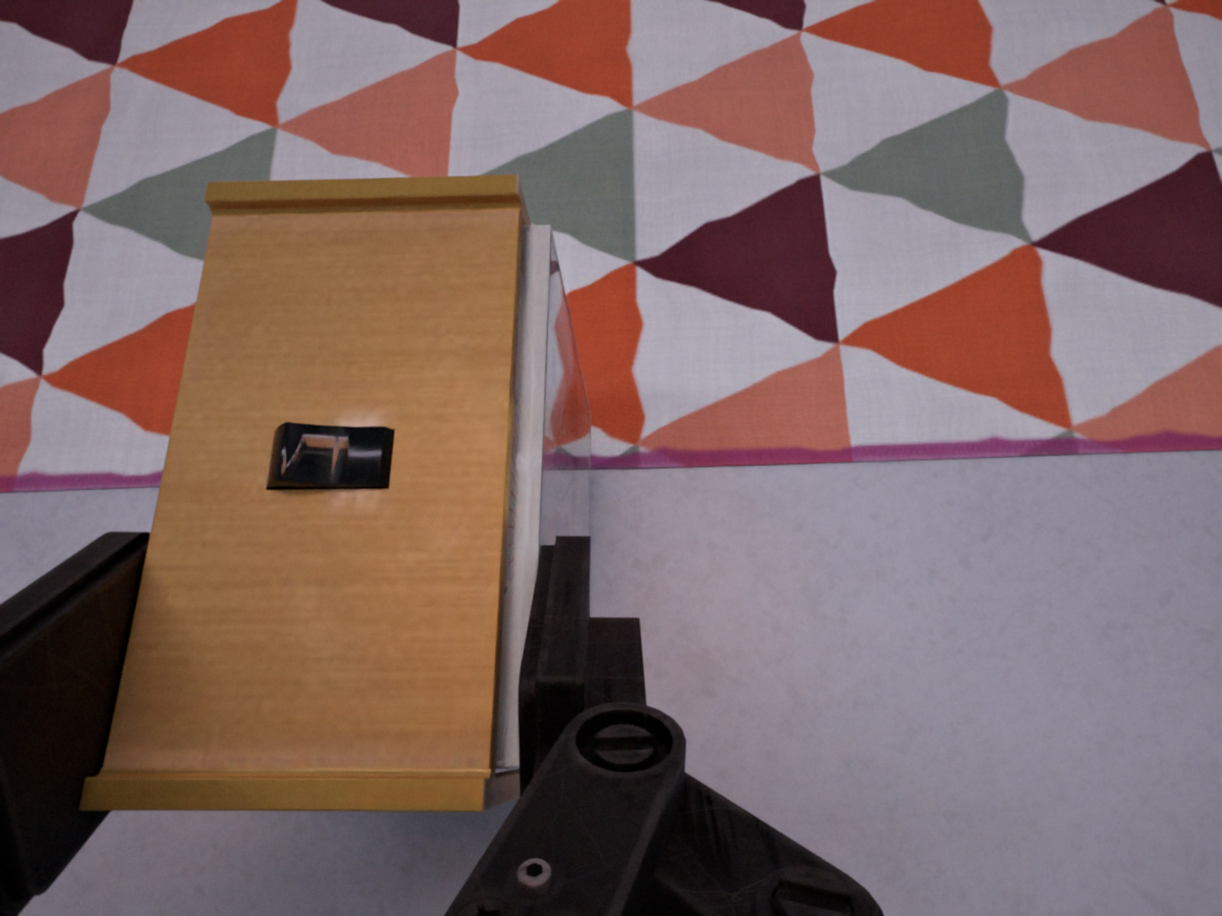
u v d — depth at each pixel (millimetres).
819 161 255
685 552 215
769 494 219
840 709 200
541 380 124
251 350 124
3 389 241
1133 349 228
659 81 269
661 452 224
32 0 295
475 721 105
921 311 235
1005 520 214
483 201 129
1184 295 232
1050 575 208
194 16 289
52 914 193
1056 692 199
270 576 112
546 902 61
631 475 223
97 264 255
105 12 291
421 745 104
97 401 238
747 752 198
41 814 95
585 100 267
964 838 189
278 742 105
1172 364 225
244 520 115
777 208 249
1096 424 221
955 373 228
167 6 291
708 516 218
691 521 218
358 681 107
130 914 193
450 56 277
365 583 111
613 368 234
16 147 272
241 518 115
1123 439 219
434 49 278
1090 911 183
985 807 191
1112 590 206
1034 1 272
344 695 107
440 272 127
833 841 190
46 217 262
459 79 273
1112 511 213
